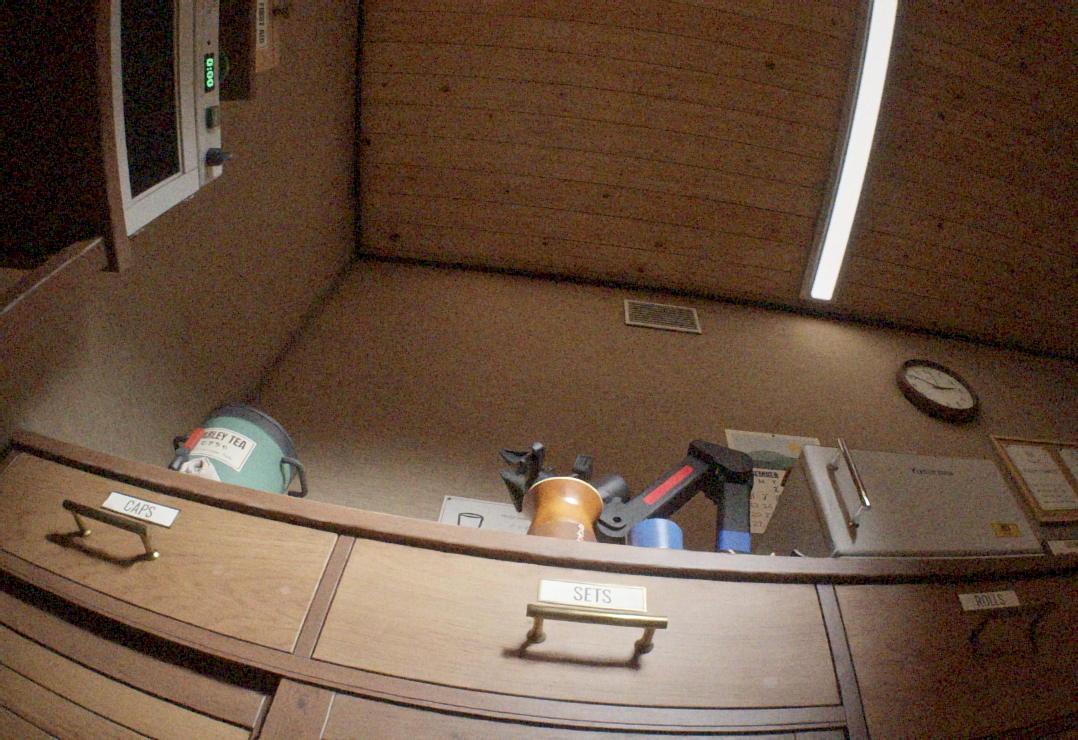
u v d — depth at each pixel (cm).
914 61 173.0
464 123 201.9
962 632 56.6
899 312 220.5
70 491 63.0
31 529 56.6
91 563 55.2
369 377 166.3
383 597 59.0
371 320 191.1
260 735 44.5
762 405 170.8
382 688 50.3
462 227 220.9
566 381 172.8
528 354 182.6
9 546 53.7
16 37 43.4
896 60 173.9
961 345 216.4
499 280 221.0
